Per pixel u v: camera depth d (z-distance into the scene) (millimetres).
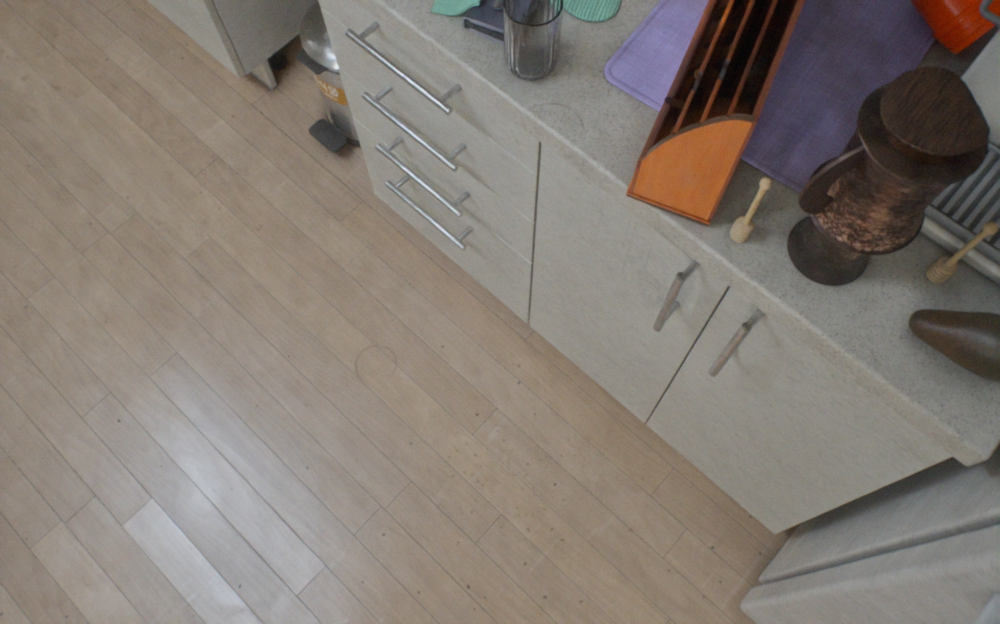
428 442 1670
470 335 1760
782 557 1464
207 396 1720
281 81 2037
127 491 1645
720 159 787
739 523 1593
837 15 1001
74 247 1866
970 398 813
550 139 964
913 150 655
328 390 1718
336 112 1855
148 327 1784
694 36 906
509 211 1303
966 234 846
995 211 852
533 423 1680
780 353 1002
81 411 1713
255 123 1989
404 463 1654
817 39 988
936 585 825
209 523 1616
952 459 1015
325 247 1851
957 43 940
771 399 1108
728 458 1381
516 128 1082
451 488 1632
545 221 1229
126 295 1816
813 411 1046
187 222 1885
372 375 1729
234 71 1901
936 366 827
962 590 791
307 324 1778
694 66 968
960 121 653
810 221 837
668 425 1480
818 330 846
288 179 1924
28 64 2076
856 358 833
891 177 671
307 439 1678
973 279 864
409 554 1584
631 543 1583
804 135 934
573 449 1657
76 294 1820
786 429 1141
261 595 1561
